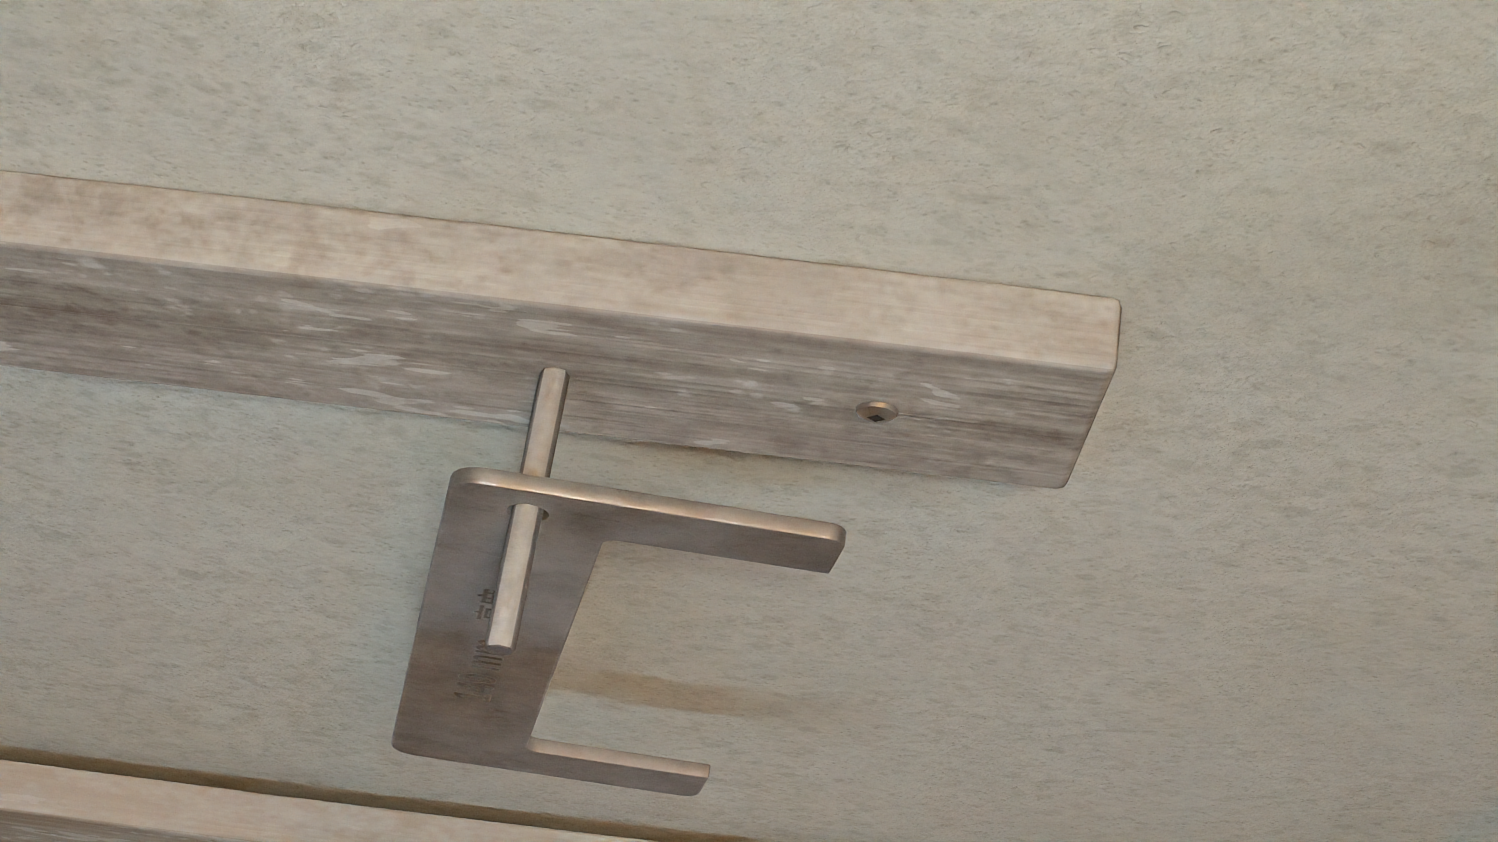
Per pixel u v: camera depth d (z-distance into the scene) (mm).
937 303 539
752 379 555
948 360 538
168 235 537
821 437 576
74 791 876
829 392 556
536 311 538
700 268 540
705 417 573
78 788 876
